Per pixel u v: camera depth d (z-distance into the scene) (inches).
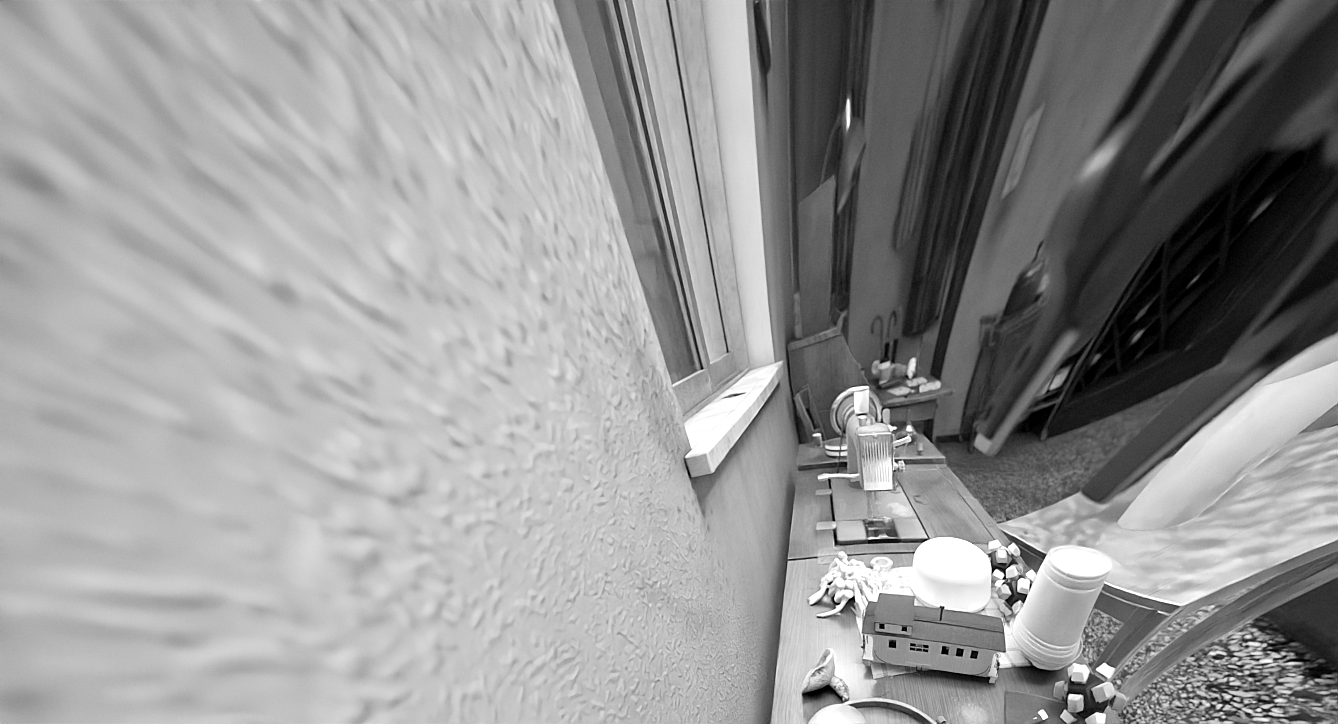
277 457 3.91
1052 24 87.73
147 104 4.22
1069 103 90.95
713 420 19.30
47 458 3.33
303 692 3.70
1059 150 92.92
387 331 4.89
